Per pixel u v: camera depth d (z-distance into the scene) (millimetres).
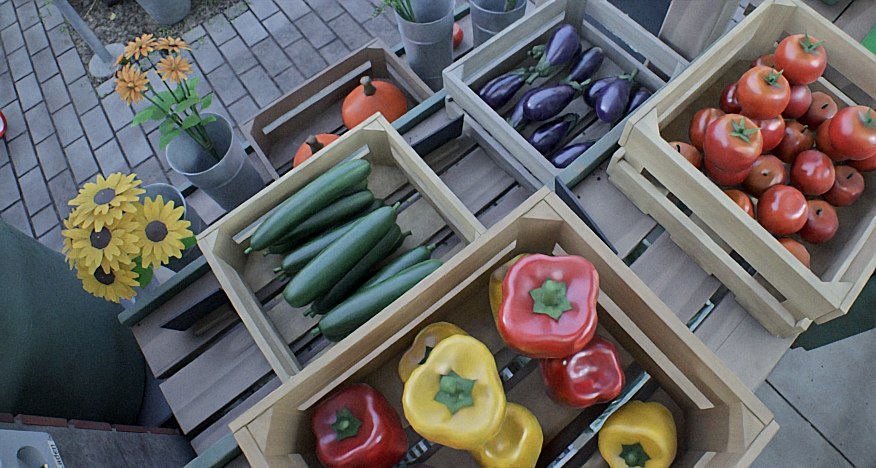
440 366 369
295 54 1967
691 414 491
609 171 651
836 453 1269
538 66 959
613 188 658
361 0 2123
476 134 935
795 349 1426
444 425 342
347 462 400
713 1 824
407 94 1281
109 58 1929
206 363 748
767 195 572
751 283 547
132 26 2044
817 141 632
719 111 651
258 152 1071
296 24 2049
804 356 1415
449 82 889
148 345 756
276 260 833
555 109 889
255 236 737
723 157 542
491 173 935
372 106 1150
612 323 530
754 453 369
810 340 1312
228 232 759
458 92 884
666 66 946
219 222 736
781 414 1331
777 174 600
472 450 435
